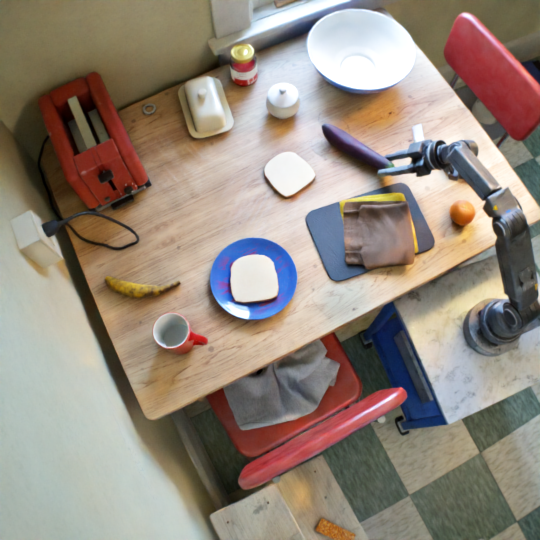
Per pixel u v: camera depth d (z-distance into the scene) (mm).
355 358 1915
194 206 1292
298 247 1252
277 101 1295
